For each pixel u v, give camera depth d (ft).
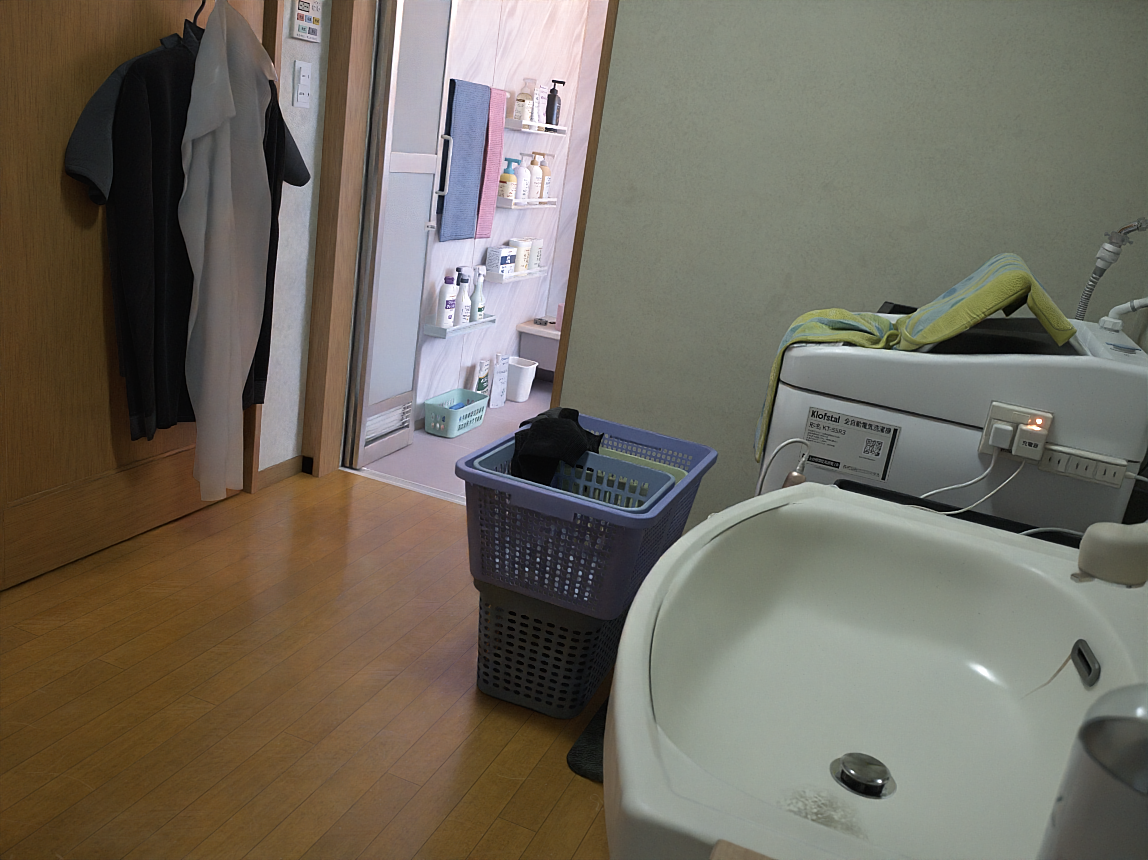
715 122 8.088
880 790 3.022
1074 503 5.053
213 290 7.852
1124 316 7.331
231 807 5.473
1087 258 7.336
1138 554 2.382
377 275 10.076
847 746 3.222
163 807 5.401
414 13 9.647
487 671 6.805
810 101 7.791
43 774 5.519
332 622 7.523
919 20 7.397
